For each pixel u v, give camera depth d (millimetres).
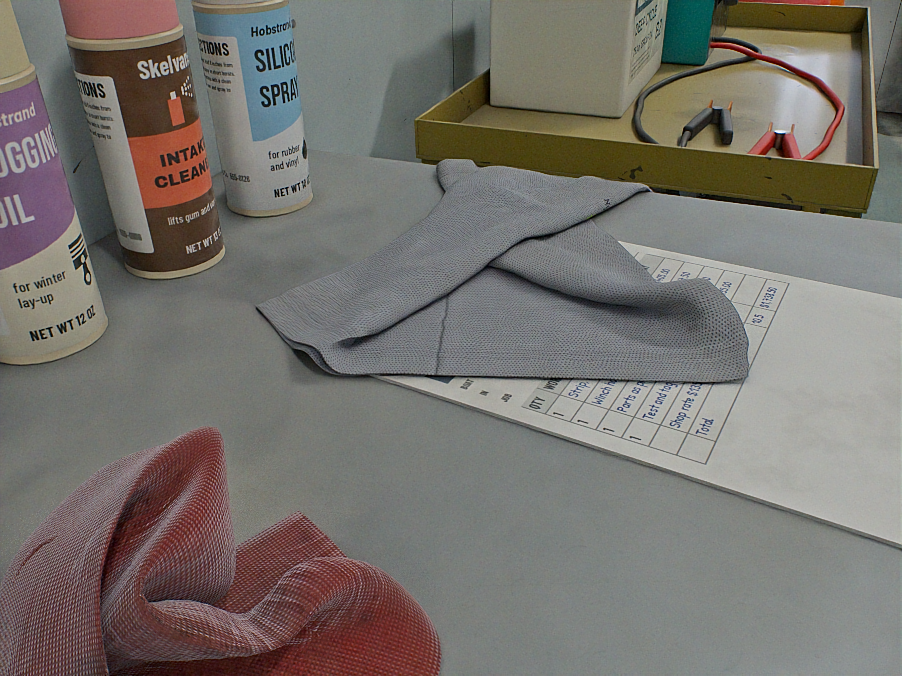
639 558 325
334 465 377
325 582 271
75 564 262
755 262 539
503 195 585
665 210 615
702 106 1037
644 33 1029
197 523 261
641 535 335
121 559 275
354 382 433
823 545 329
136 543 277
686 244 565
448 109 961
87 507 291
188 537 256
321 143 855
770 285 508
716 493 355
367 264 540
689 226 590
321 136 852
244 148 593
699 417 398
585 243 560
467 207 574
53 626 255
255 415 411
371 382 433
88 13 451
